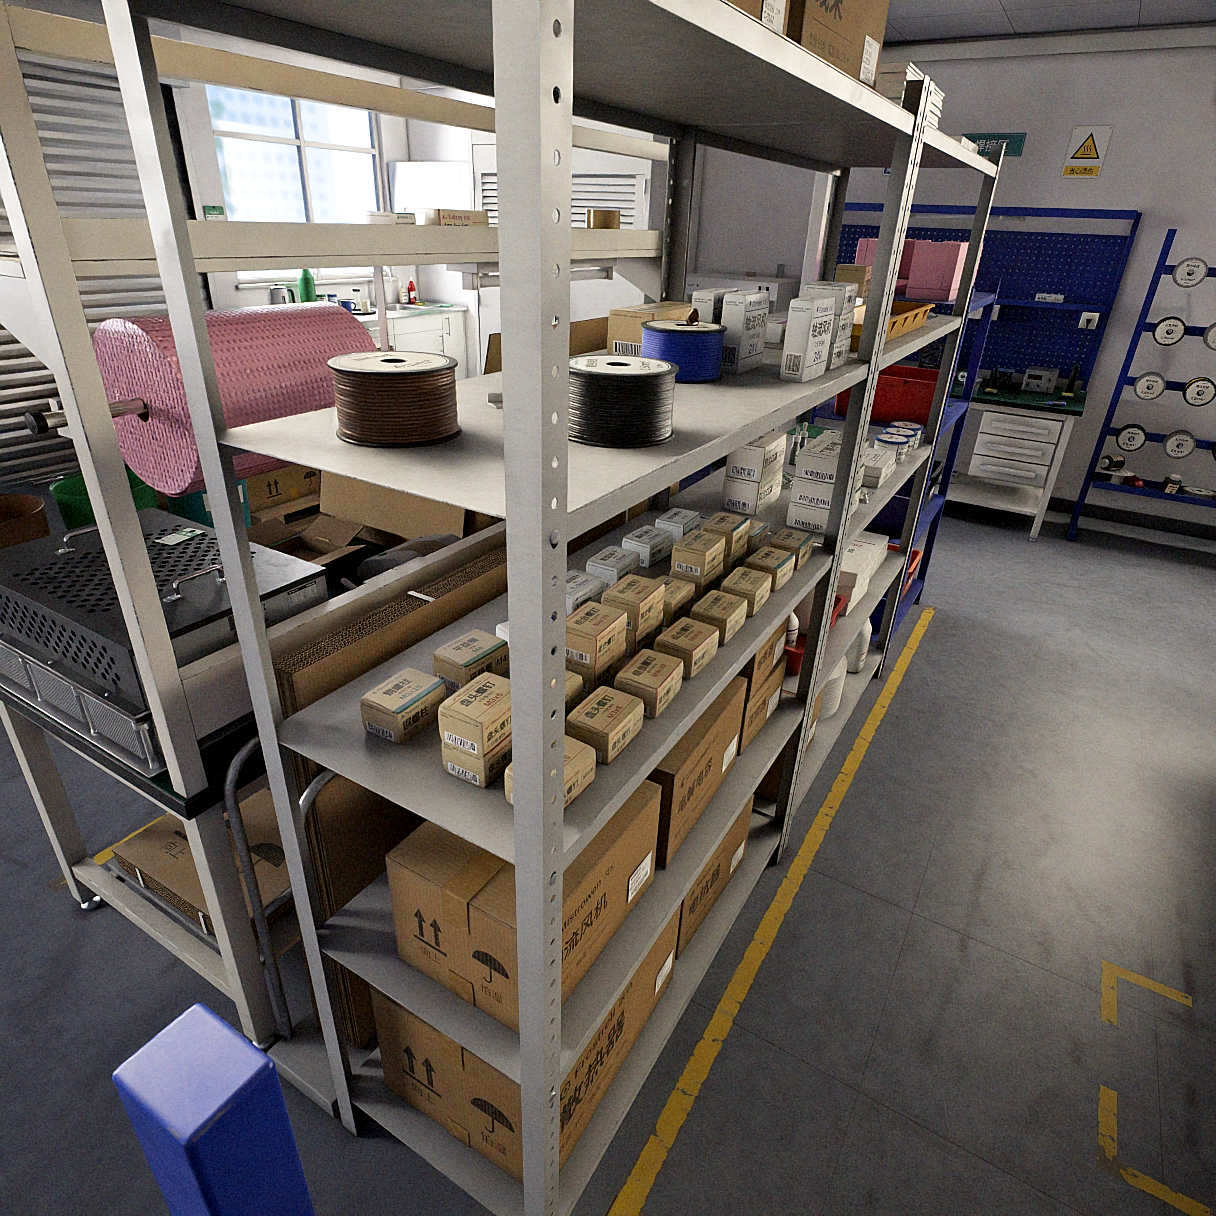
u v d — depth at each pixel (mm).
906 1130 1568
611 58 970
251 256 1185
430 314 6727
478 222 1704
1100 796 2532
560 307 606
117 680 1328
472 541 1801
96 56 917
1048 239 4589
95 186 4752
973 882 2175
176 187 800
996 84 4478
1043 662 3315
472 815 954
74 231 976
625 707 1083
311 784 1259
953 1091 1643
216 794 1344
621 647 1248
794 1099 1615
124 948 1879
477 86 1096
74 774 2437
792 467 2385
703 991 1834
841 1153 1525
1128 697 3087
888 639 3144
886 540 2807
